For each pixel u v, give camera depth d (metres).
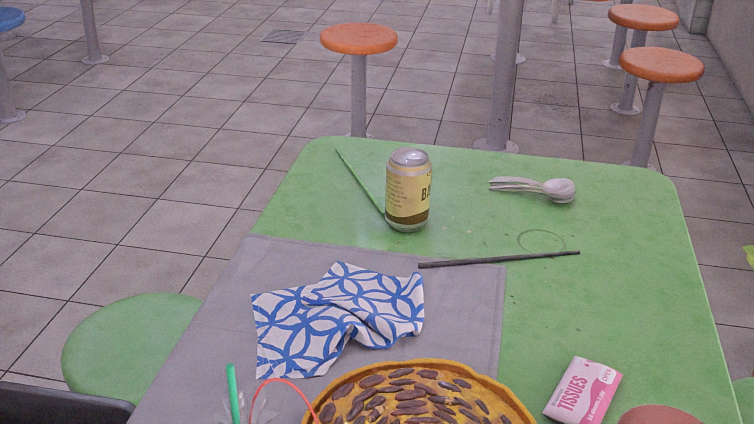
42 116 3.240
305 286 0.993
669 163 2.966
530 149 3.046
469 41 4.197
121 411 1.141
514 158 1.327
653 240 1.107
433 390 0.783
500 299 0.978
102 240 2.422
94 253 2.358
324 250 1.068
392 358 0.878
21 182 2.738
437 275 1.021
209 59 3.875
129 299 1.446
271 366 0.860
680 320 0.948
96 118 3.230
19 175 2.784
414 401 0.768
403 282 0.999
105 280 2.239
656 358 0.887
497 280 1.014
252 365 0.864
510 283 1.010
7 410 1.188
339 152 1.322
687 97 3.563
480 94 3.535
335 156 1.320
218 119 3.240
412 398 0.775
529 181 1.213
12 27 2.956
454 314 0.950
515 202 1.195
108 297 2.169
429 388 0.785
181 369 0.854
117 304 1.432
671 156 3.019
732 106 3.483
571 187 1.185
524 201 1.198
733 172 2.912
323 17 4.531
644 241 1.105
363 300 0.944
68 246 2.389
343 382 0.796
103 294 2.181
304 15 4.560
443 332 0.920
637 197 1.216
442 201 1.194
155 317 1.406
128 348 1.332
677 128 3.254
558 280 1.018
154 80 3.615
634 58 2.691
